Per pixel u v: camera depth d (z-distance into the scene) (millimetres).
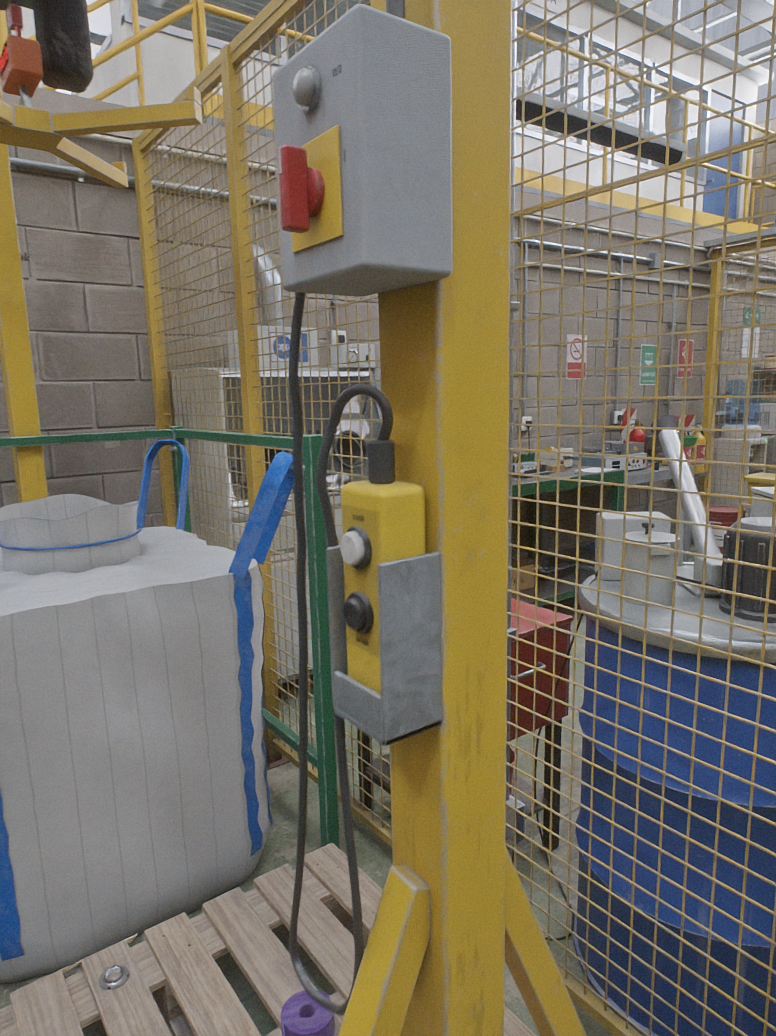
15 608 1498
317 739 1880
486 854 644
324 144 475
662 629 1278
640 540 1408
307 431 3551
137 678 1634
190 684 1709
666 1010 1407
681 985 1379
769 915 1300
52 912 1581
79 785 1574
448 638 578
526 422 4493
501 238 553
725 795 1272
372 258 461
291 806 2289
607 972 1385
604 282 4840
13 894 1540
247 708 1833
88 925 1629
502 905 669
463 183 523
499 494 591
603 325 4896
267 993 1404
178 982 1436
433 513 560
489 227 544
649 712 1222
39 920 1573
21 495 2255
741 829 1278
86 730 1567
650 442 5329
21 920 1561
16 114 1621
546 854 1960
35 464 2264
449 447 550
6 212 2123
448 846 612
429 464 556
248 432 2337
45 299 2803
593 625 1474
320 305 3545
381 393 542
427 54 465
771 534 1012
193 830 1756
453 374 542
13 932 1553
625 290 4993
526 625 1854
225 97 2161
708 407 5703
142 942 1570
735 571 1066
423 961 659
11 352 2181
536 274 4433
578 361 4784
